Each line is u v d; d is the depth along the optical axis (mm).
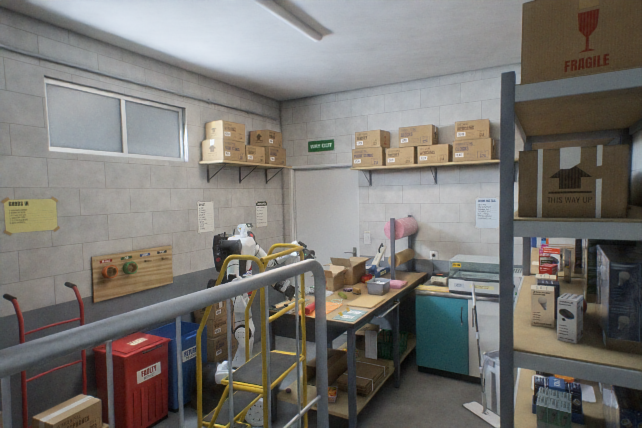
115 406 2962
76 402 2647
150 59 3486
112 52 3190
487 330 3557
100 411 2670
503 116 1166
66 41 2896
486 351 3572
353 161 4400
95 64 3073
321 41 3172
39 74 2747
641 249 1399
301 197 5176
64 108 2948
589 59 1204
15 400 2652
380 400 3409
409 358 4248
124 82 3277
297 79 4195
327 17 2748
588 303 1667
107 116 3225
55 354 374
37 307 2748
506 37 3197
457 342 3686
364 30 2979
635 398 1230
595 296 1663
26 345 360
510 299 1187
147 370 3034
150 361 3055
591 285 1671
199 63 3645
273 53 3417
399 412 3222
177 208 3744
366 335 3787
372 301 3202
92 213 3058
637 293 1152
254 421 3074
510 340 1194
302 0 2504
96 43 3080
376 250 4643
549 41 1254
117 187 3229
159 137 3647
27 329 2699
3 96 2574
